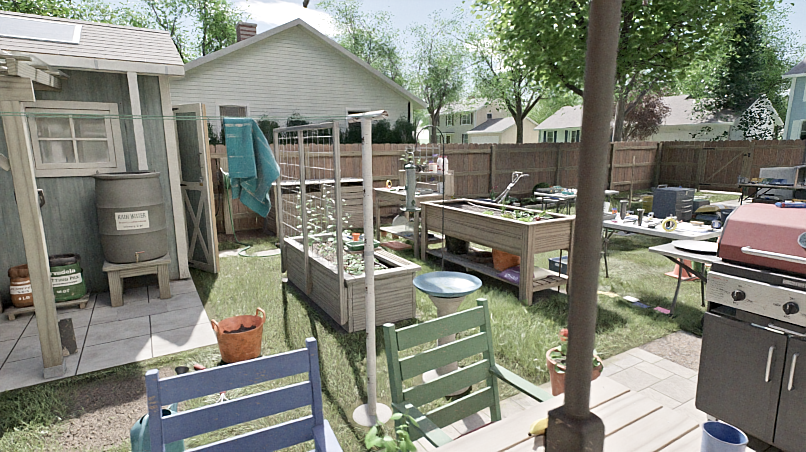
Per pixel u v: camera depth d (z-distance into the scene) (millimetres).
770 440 2073
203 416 1220
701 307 4049
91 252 4459
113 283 4101
